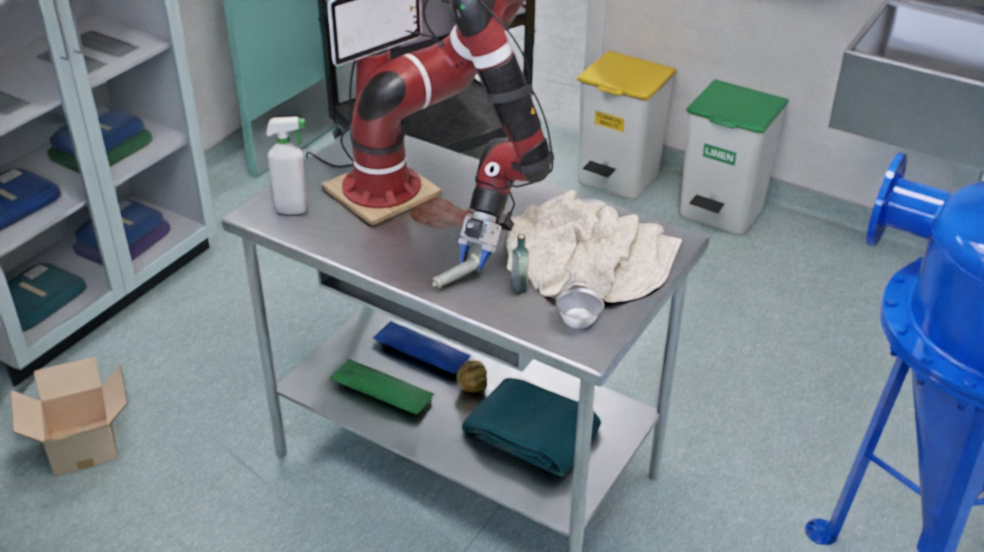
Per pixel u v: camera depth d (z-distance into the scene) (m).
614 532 3.084
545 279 2.551
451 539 3.062
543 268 2.602
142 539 3.057
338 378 3.155
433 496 3.186
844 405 3.494
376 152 2.743
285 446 3.293
